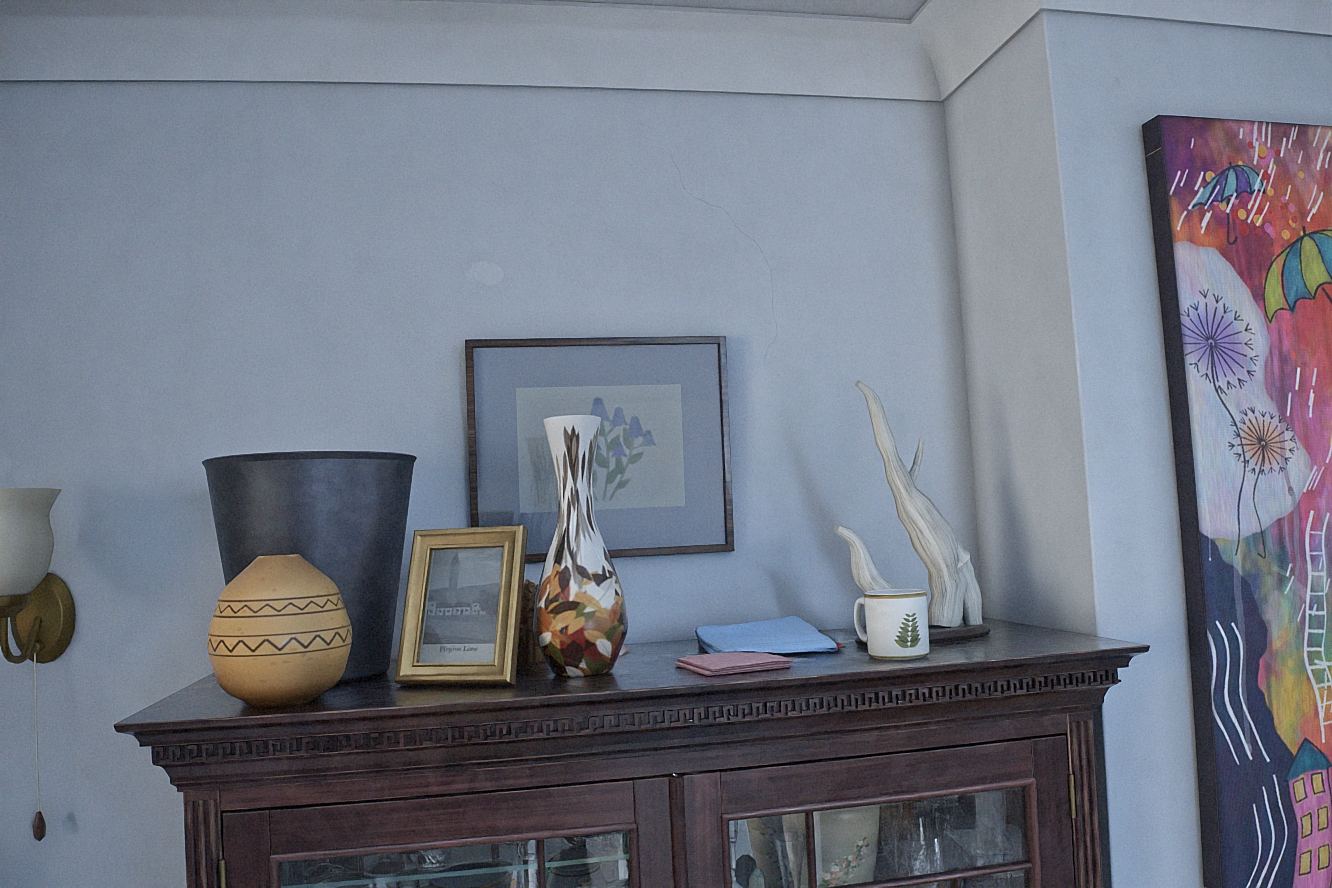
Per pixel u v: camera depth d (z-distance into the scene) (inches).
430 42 55.81
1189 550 48.98
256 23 53.46
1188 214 49.77
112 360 52.31
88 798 50.13
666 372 57.01
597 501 56.02
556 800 40.40
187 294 53.33
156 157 53.65
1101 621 48.50
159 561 51.86
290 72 55.01
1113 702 48.23
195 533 52.32
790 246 59.86
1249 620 48.32
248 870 38.01
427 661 43.22
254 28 53.66
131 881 50.14
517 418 55.37
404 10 54.04
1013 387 55.70
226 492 43.45
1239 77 53.02
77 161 52.86
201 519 52.44
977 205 58.96
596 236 57.75
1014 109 54.35
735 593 57.33
